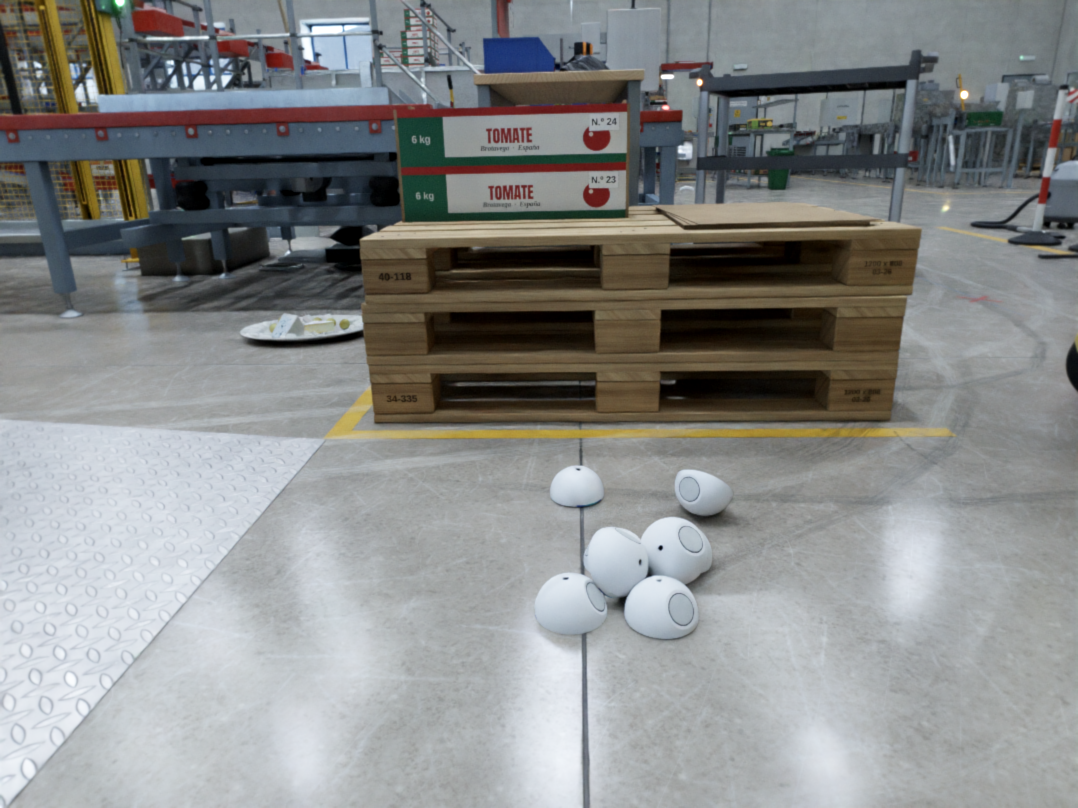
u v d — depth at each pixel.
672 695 0.842
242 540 1.208
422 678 0.879
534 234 1.583
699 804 0.701
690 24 17.265
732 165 3.388
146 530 1.219
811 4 17.010
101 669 0.901
